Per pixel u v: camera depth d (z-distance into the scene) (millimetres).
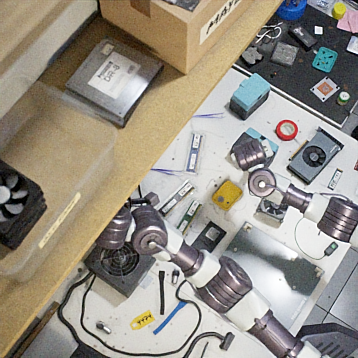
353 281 2528
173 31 1000
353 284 2522
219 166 1911
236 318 1293
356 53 2072
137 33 1087
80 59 1104
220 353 1682
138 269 1689
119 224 1168
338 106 1998
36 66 1063
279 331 1280
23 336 1695
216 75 1093
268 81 2034
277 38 2105
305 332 2213
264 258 1787
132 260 1714
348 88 2026
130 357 1676
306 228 1831
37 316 1718
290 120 1957
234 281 1268
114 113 1034
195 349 1686
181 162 1915
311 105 1998
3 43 492
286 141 1948
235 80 2038
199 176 1897
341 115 1984
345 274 2540
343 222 1492
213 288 1281
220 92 2019
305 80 2037
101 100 1041
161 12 978
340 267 2552
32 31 502
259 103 1970
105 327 1691
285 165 1914
